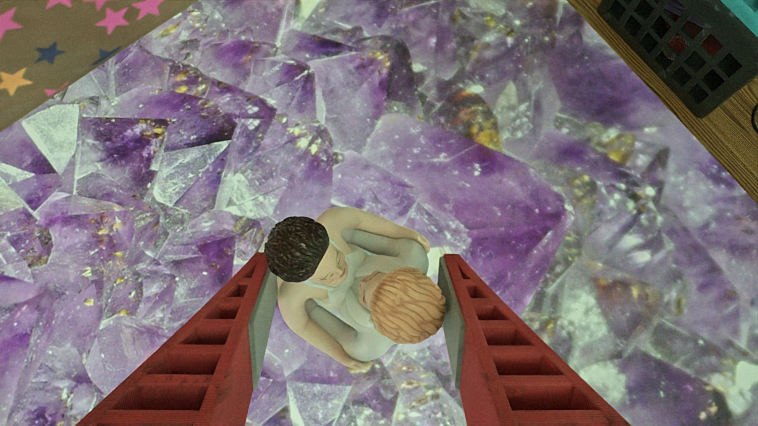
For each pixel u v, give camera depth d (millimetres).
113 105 473
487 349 109
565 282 428
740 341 414
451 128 458
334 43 479
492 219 441
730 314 418
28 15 400
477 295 134
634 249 432
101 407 91
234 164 458
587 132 454
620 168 446
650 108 456
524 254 434
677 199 439
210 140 463
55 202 456
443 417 410
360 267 157
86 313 436
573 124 455
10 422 419
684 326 418
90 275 442
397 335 126
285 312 154
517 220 440
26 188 460
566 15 477
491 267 433
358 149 457
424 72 470
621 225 436
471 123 459
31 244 449
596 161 448
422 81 468
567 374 102
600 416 92
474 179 448
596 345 417
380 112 464
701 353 413
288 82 472
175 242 446
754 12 972
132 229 449
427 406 412
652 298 423
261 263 143
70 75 470
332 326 171
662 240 432
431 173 451
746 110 1267
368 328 149
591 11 1335
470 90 465
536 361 109
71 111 474
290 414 414
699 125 1263
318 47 478
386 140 458
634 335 418
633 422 404
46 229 452
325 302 160
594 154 449
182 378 99
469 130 457
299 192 451
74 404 421
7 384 426
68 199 457
